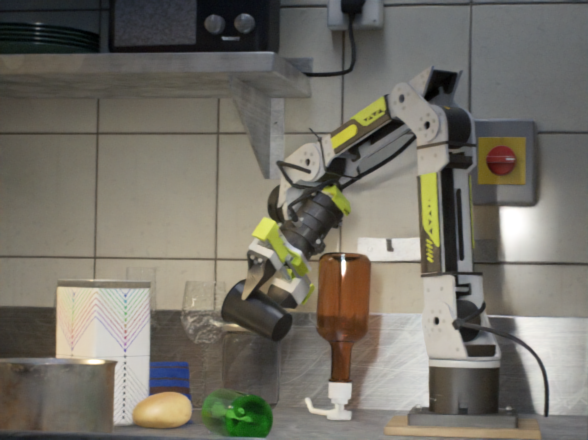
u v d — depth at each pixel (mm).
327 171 2325
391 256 2547
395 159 2559
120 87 2488
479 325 2100
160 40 2436
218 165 2611
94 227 2644
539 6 2527
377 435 2059
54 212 2655
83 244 2644
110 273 2635
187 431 2078
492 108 2535
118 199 2637
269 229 2269
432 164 2164
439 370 2116
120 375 2131
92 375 1966
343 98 2579
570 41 2517
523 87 2527
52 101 2662
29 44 2400
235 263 2599
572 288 2504
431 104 2251
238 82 2365
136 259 2630
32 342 2631
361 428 2168
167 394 2106
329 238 2573
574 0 2518
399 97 2211
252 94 2458
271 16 2417
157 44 2438
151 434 1870
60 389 1944
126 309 2138
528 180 2453
